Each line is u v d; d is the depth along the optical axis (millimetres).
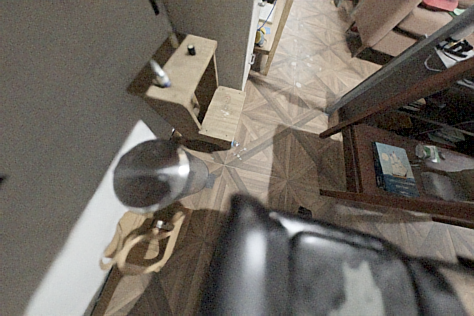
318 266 197
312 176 732
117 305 453
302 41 1234
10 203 190
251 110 848
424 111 642
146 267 349
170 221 410
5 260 196
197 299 487
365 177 510
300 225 245
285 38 1216
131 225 435
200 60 365
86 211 312
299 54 1145
